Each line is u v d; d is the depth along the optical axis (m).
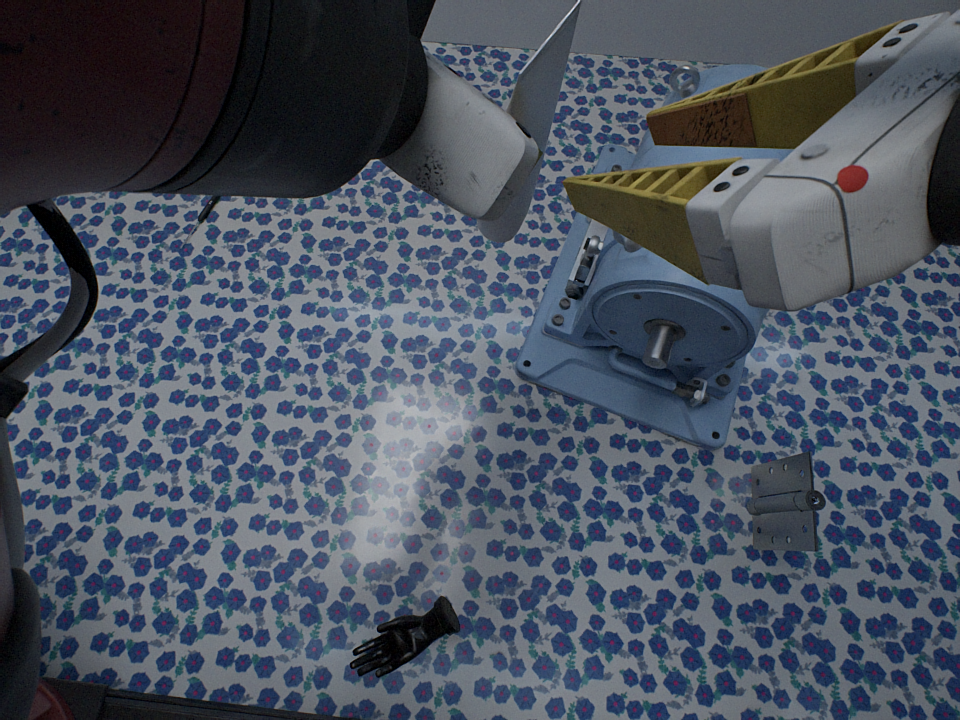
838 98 0.169
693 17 0.782
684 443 0.632
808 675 0.547
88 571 0.582
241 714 0.510
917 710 0.536
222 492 0.612
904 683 0.544
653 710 0.536
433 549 0.590
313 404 0.649
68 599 0.572
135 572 0.581
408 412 0.646
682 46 0.828
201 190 0.114
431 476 0.618
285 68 0.096
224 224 0.742
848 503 0.608
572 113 0.813
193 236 0.735
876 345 0.677
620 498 0.609
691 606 0.569
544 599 0.572
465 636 0.559
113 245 0.729
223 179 0.111
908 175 0.115
